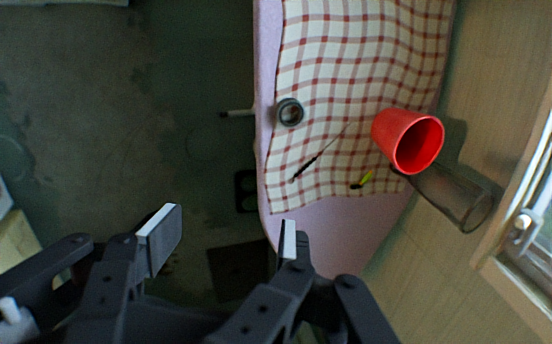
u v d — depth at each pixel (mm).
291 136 470
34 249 1246
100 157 1228
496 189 459
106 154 1231
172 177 1394
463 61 488
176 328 69
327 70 427
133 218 1447
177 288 1813
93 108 1109
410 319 740
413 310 726
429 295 661
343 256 682
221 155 1411
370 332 73
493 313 467
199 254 1708
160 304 77
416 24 423
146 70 1104
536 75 348
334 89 447
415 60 458
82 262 94
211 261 1757
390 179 587
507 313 434
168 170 1368
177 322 71
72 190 1261
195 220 1569
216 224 1624
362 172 555
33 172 1149
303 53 403
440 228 614
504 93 414
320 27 388
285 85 421
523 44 357
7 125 1002
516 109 397
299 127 465
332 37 401
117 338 56
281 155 483
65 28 910
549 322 336
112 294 68
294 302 79
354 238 658
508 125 418
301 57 405
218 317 76
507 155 428
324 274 699
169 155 1330
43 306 75
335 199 573
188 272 1763
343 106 468
